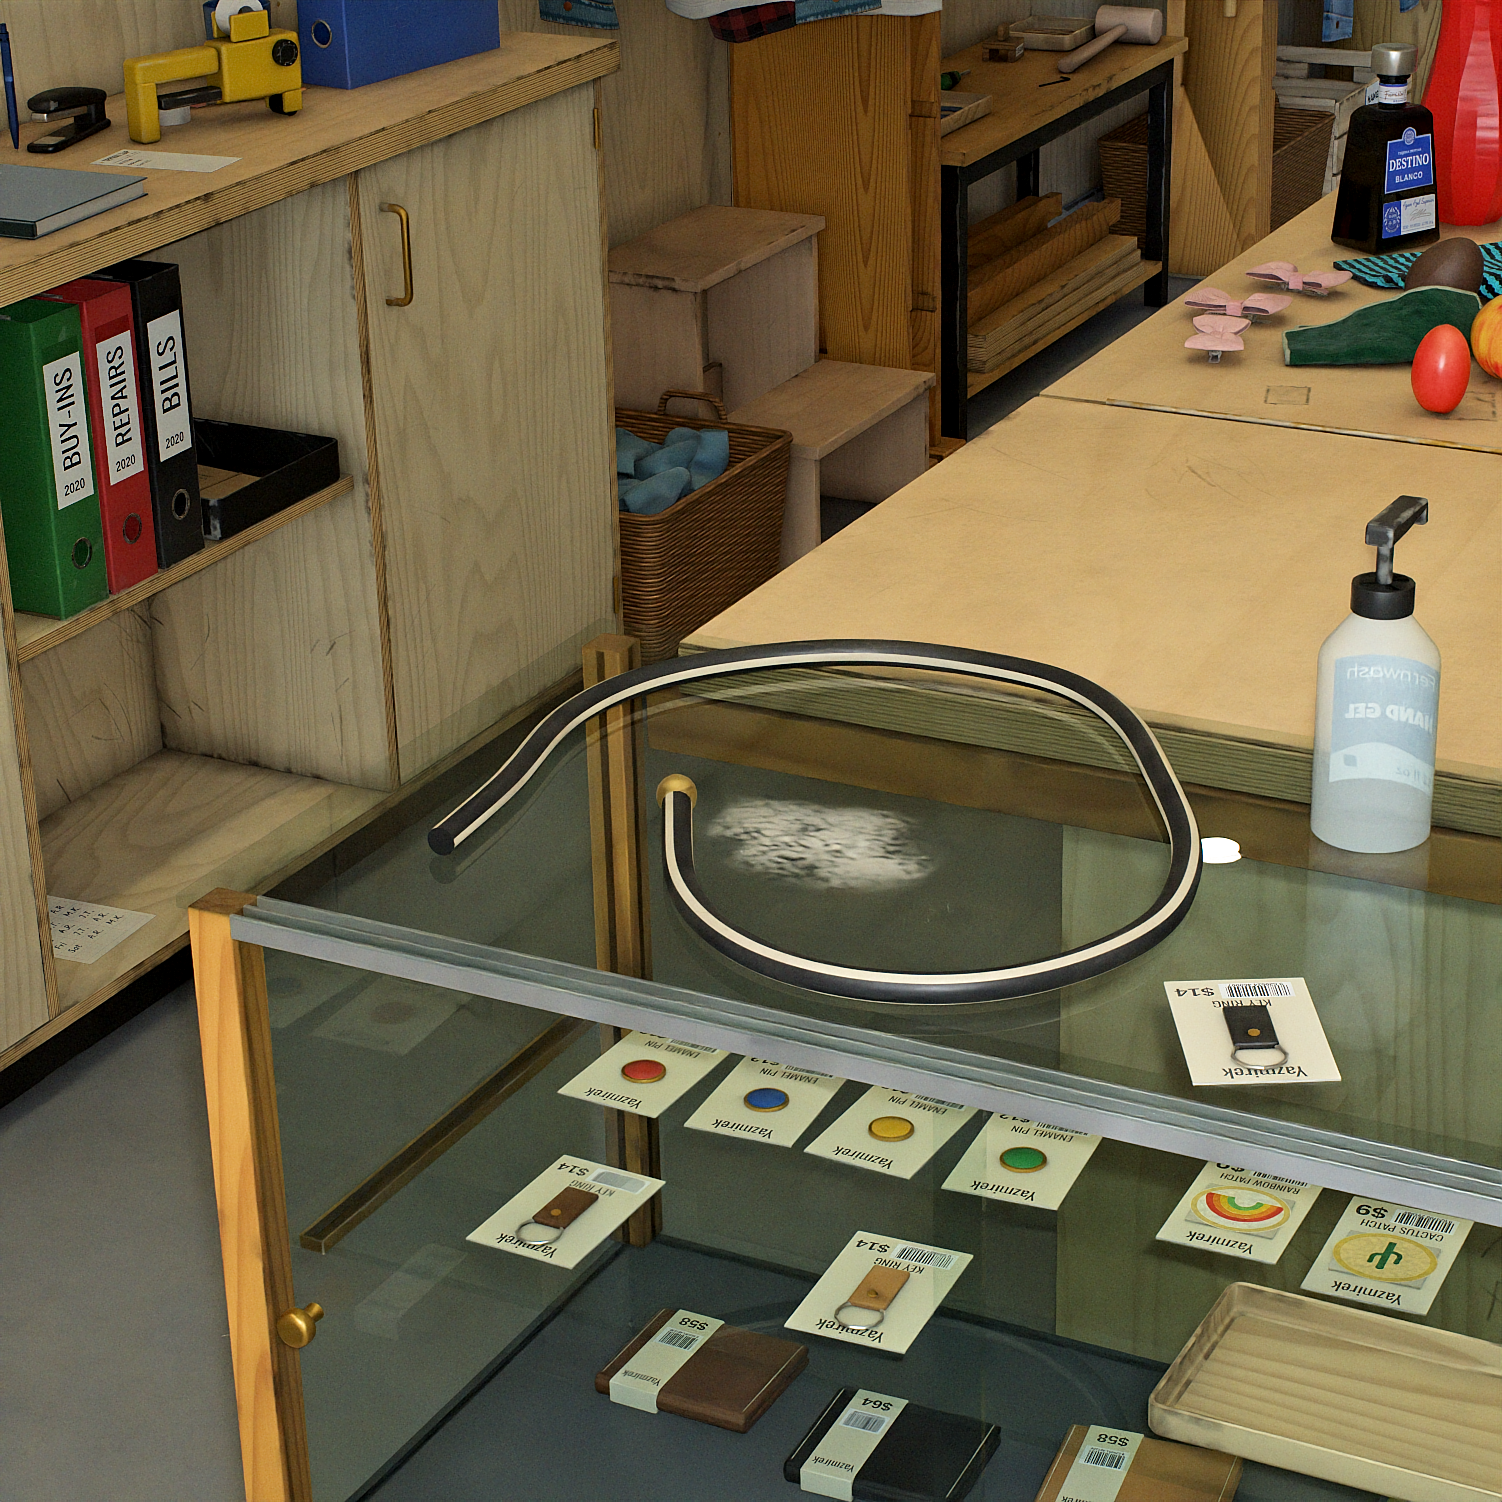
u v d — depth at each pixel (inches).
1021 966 65.25
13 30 148.49
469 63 160.30
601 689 79.12
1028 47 238.74
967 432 221.28
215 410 155.46
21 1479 115.08
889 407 198.69
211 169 140.89
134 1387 120.10
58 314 132.79
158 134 145.75
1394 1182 59.56
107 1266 127.69
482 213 157.68
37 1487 114.63
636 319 193.70
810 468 191.88
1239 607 86.10
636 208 201.23
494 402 161.43
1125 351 107.66
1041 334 228.60
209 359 154.54
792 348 207.06
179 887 149.78
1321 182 268.12
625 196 199.80
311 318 150.97
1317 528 91.57
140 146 145.31
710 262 194.08
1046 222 245.35
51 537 134.95
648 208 202.54
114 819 156.83
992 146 213.43
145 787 160.22
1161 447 98.43
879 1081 64.05
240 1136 72.61
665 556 179.34
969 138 213.34
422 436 156.17
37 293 128.51
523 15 186.27
